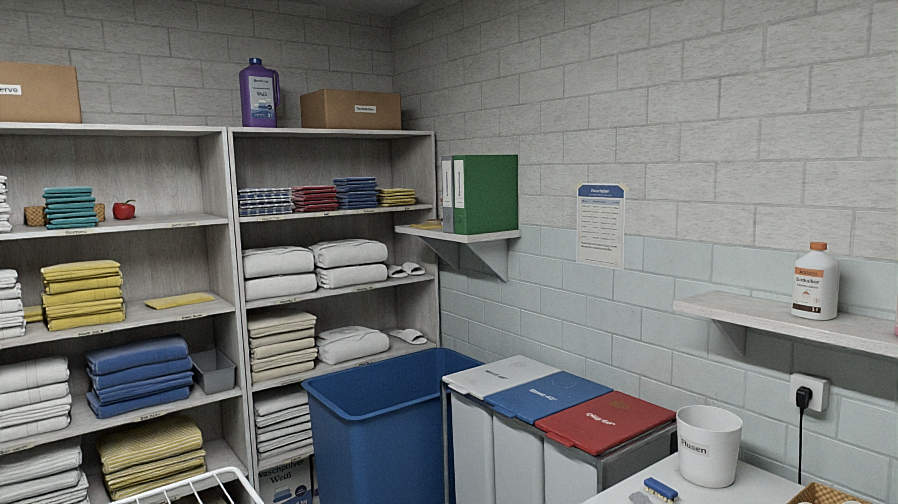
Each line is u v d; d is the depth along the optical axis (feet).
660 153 6.229
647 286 6.537
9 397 6.575
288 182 9.407
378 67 10.277
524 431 6.353
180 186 8.453
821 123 4.950
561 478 5.964
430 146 9.446
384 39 10.289
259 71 8.183
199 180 8.598
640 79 6.334
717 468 5.076
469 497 7.388
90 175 7.777
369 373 8.959
